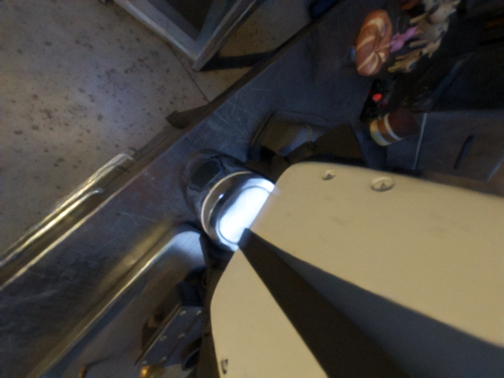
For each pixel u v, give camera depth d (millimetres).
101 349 236
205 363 80
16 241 297
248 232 81
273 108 266
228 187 112
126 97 803
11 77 608
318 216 54
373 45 309
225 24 491
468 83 423
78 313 205
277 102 266
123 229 202
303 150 99
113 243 201
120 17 707
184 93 935
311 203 59
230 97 222
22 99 638
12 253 198
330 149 89
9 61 595
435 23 351
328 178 62
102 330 227
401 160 572
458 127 400
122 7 635
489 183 548
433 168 513
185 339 227
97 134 790
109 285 215
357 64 335
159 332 206
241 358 50
